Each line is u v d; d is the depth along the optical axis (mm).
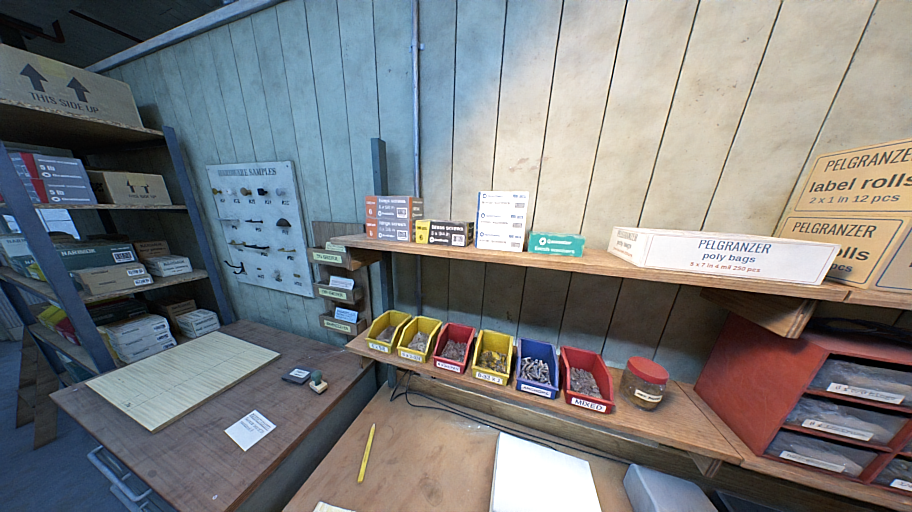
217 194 1017
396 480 598
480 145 610
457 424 762
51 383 1369
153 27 1783
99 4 1570
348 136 736
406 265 801
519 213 454
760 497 573
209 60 842
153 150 1127
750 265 329
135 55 955
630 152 509
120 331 930
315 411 689
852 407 377
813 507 537
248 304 1227
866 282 298
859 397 334
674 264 361
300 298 1058
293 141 815
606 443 678
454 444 697
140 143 1059
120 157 1255
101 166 1360
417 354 606
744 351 441
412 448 680
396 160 702
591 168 541
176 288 1471
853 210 322
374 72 649
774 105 417
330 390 770
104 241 1011
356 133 723
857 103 384
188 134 1001
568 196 574
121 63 1014
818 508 534
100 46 2020
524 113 555
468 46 555
